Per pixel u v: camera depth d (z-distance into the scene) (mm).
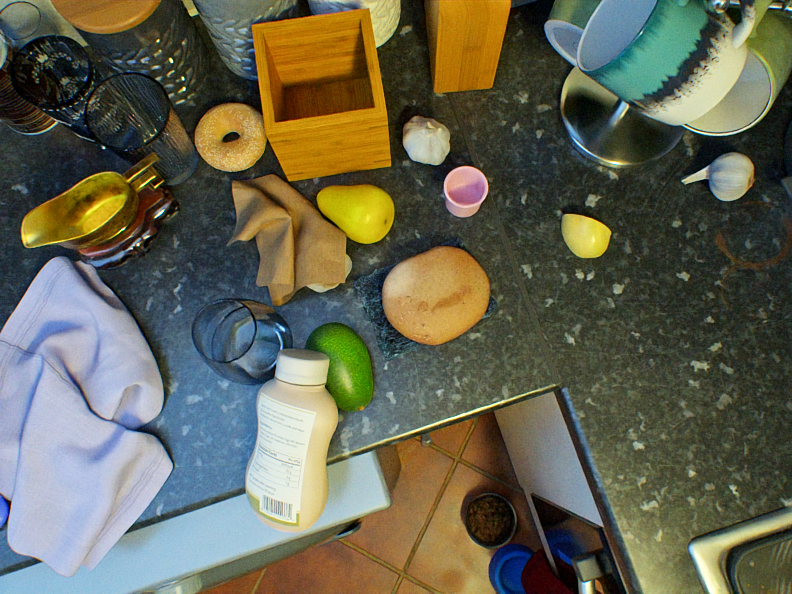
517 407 1136
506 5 639
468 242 750
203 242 754
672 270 740
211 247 753
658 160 768
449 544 1543
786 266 740
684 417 706
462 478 1574
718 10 481
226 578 916
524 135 777
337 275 679
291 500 621
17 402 713
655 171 766
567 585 1201
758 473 694
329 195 722
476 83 772
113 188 695
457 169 720
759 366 717
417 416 710
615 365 719
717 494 689
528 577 1395
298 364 617
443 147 739
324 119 647
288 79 758
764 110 603
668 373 716
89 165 775
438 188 764
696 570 672
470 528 1523
